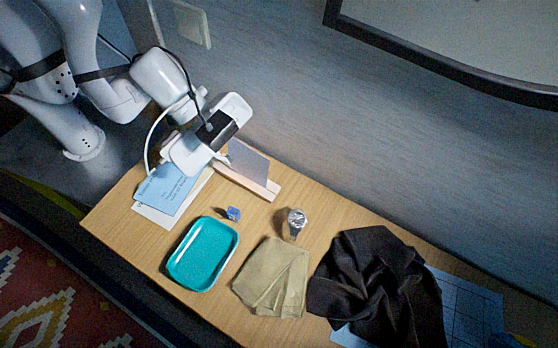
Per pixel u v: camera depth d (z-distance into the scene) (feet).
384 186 2.071
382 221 2.275
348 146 1.955
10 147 2.857
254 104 2.171
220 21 1.728
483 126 1.333
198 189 2.362
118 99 1.752
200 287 2.014
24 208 5.086
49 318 4.311
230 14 1.647
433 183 1.785
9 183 5.297
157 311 4.387
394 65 1.348
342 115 1.771
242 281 2.022
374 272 1.968
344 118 1.781
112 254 4.755
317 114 1.883
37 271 4.602
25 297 4.441
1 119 5.919
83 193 2.650
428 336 1.883
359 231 2.225
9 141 2.887
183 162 1.994
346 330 1.925
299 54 1.601
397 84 1.415
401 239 2.213
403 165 1.811
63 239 4.850
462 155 1.514
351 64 1.471
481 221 1.801
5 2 1.699
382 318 1.934
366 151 1.897
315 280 2.024
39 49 1.832
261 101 2.098
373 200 2.277
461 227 1.946
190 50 2.098
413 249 2.096
